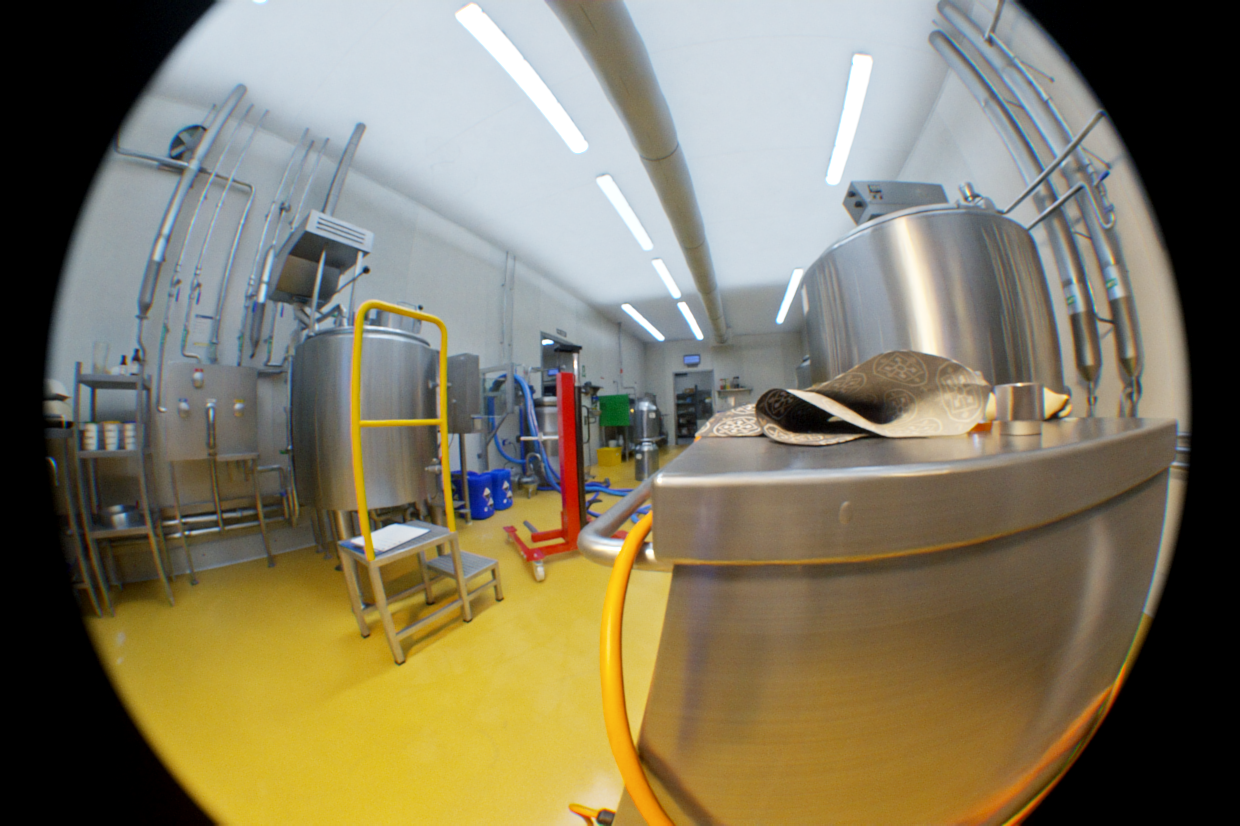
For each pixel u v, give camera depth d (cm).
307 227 89.8
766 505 8.7
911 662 6.7
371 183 208.7
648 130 165.7
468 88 144.9
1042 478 5.0
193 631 39.5
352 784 28.2
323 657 71.8
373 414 121.6
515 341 433.1
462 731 59.9
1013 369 47.8
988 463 6.1
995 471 6.0
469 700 73.5
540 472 415.5
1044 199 42.1
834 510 8.0
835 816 5.6
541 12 94.7
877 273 77.9
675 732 9.3
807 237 362.0
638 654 102.7
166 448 65.0
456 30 94.1
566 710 74.3
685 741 9.1
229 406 108.5
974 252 51.6
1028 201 61.8
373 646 88.7
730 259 449.5
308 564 140.4
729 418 26.9
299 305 124.9
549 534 198.2
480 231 344.8
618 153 236.8
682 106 179.9
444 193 260.8
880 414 20.7
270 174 115.9
